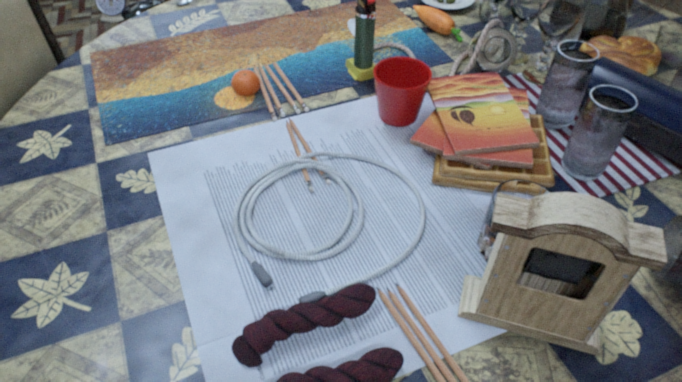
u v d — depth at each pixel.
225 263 0.702
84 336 0.626
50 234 0.736
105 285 0.677
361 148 0.868
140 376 0.592
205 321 0.641
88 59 1.054
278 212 0.767
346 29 1.143
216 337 0.626
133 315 0.647
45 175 0.819
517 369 0.600
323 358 0.608
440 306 0.658
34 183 0.807
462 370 0.599
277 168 0.817
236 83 0.945
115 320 0.642
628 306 0.659
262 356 0.609
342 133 0.895
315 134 0.892
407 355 0.611
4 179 0.812
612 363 0.606
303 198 0.787
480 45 0.936
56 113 0.930
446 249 0.721
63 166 0.834
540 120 0.864
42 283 0.679
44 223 0.750
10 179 0.812
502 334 0.631
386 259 0.708
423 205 0.768
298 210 0.770
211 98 0.962
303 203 0.780
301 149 0.865
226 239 0.731
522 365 0.604
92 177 0.817
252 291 0.672
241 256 0.711
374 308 0.655
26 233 0.737
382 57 1.064
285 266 0.699
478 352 0.615
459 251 0.719
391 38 1.117
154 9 1.204
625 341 0.626
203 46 1.090
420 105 0.883
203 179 0.814
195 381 0.588
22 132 0.892
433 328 0.636
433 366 0.594
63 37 2.576
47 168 0.830
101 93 0.971
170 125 0.906
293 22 1.163
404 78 0.920
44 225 0.748
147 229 0.743
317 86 0.991
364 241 0.730
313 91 0.980
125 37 1.115
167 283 0.680
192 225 0.749
